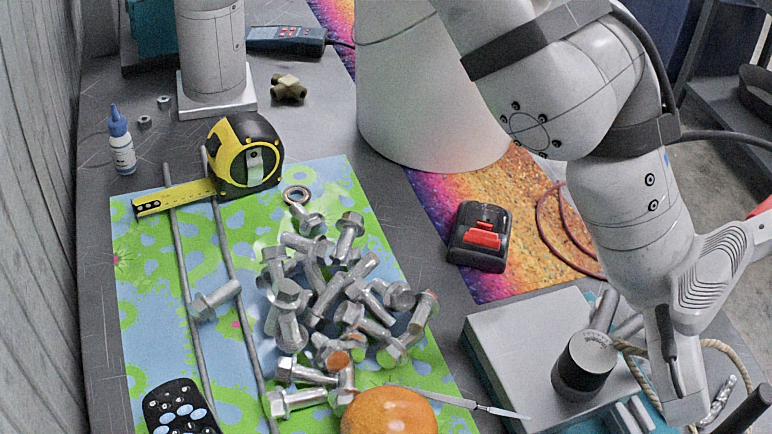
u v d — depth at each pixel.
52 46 0.753
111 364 0.561
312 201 0.737
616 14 0.312
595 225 0.391
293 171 0.770
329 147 0.809
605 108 0.312
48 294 0.556
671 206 0.375
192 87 0.813
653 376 0.395
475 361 0.597
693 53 2.320
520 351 0.575
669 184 0.370
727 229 0.388
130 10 0.891
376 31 0.678
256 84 0.895
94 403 0.529
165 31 0.872
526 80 0.308
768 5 1.842
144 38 0.866
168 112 0.834
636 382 0.558
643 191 0.359
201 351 0.576
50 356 0.509
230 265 0.650
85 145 0.774
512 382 0.551
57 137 0.738
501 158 0.824
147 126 0.798
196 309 0.583
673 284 0.388
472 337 0.593
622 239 0.385
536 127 0.321
